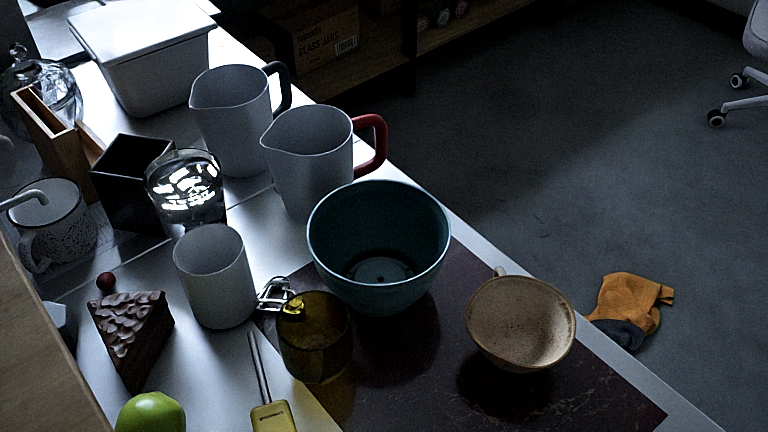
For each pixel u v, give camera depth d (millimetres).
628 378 732
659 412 702
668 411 703
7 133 1045
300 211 879
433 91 2629
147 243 879
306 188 842
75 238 835
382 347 763
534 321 759
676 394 717
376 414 705
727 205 2173
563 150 2373
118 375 741
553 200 2198
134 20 1025
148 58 991
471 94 2612
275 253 864
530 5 2785
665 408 706
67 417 233
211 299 739
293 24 2288
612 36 2901
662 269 1989
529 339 759
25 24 1025
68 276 841
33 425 231
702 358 1774
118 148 873
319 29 2323
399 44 2524
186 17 1029
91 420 232
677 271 1983
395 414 705
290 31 2257
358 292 709
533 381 730
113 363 680
